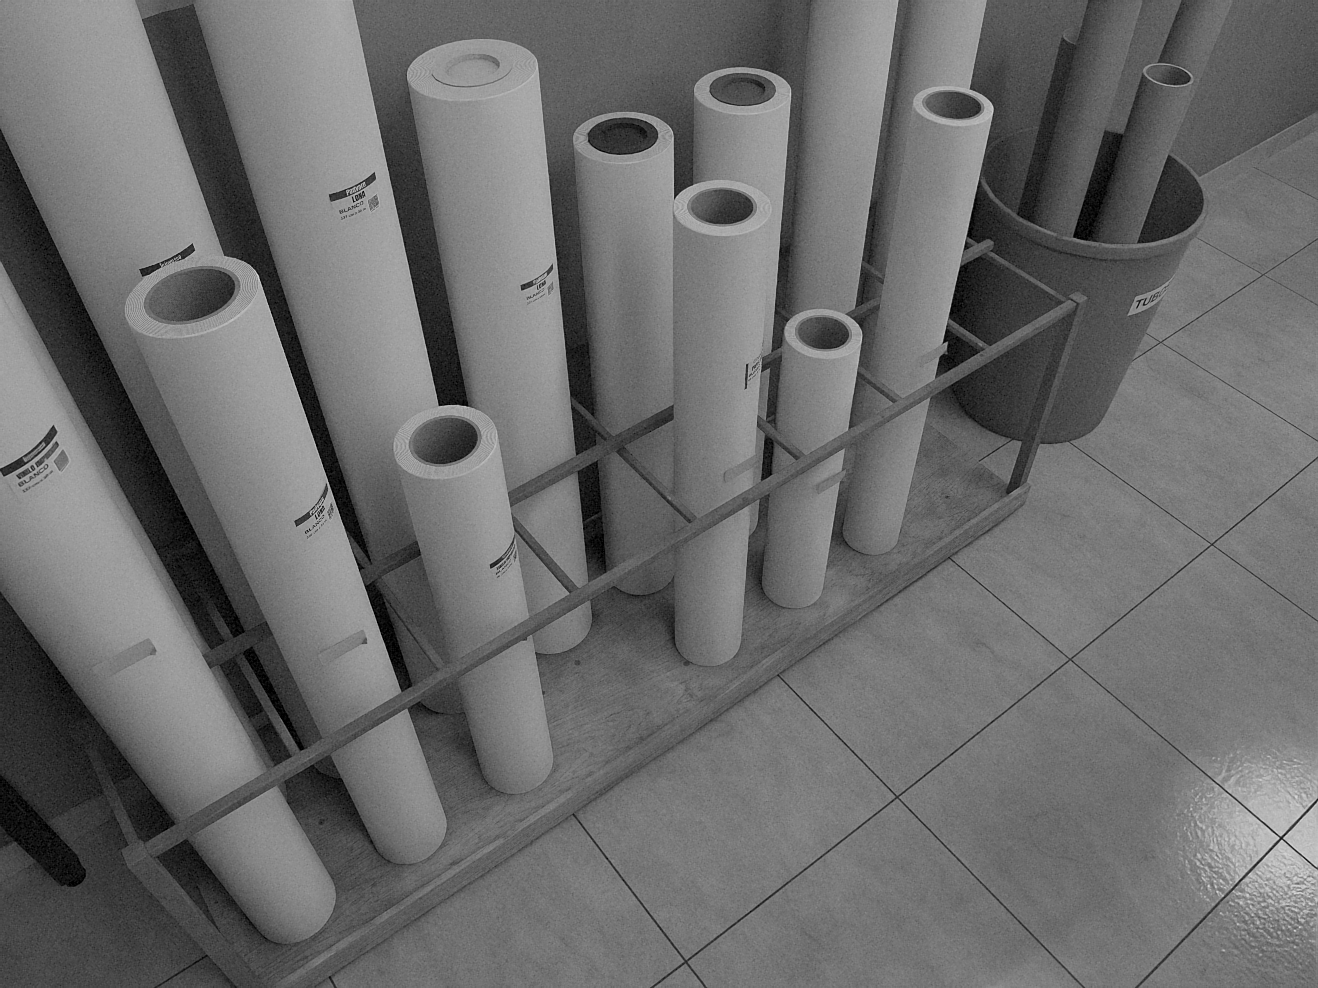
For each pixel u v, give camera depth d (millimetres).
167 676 1146
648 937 1689
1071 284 2047
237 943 1637
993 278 2165
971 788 1849
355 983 1645
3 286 1028
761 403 1907
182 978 1650
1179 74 1881
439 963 1665
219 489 1077
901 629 2071
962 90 1519
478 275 1368
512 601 1456
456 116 1207
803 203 1760
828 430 1706
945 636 2059
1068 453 2374
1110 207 2035
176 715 1184
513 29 1413
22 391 873
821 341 1694
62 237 1038
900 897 1725
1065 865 1754
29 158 972
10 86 914
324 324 1268
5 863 1733
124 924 1706
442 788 1809
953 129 1461
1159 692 1968
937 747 1902
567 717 1897
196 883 1701
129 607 1062
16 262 1199
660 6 1533
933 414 2461
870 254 2020
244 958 1622
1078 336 2139
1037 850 1772
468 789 1808
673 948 1677
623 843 1794
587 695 1926
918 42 1677
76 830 1791
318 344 1297
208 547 1391
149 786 1280
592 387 1750
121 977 1650
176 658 1153
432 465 1253
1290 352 2591
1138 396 2493
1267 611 2083
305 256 1197
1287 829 1784
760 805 1835
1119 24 1770
